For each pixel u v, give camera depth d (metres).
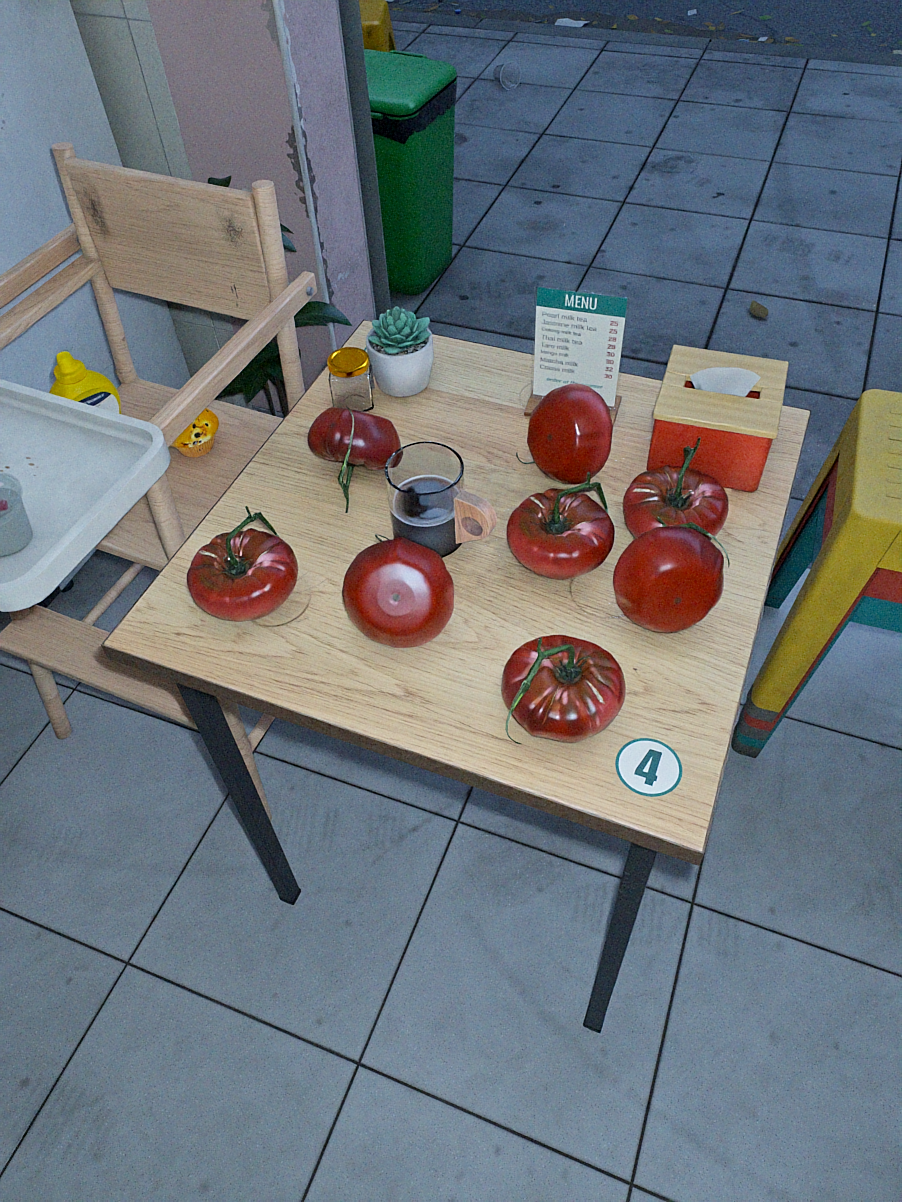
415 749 0.805
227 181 1.519
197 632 0.902
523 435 1.075
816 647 1.351
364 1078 1.288
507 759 0.795
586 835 1.508
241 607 0.864
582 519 0.900
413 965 1.384
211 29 1.489
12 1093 1.296
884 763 1.570
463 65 3.652
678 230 2.755
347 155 1.747
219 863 1.504
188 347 2.069
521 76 3.554
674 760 0.787
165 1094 1.286
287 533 0.986
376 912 1.439
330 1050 1.315
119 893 1.479
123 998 1.372
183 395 1.055
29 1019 1.359
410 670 0.861
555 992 1.350
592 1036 1.310
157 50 1.554
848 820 1.506
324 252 1.759
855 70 3.443
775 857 1.470
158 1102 1.280
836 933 1.389
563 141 3.176
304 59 1.527
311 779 1.597
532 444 0.987
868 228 2.712
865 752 1.585
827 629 1.320
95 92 1.600
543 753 0.797
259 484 1.039
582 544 0.880
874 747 1.591
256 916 1.444
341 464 1.055
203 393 1.070
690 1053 1.290
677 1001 1.335
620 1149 1.219
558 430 0.954
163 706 1.329
